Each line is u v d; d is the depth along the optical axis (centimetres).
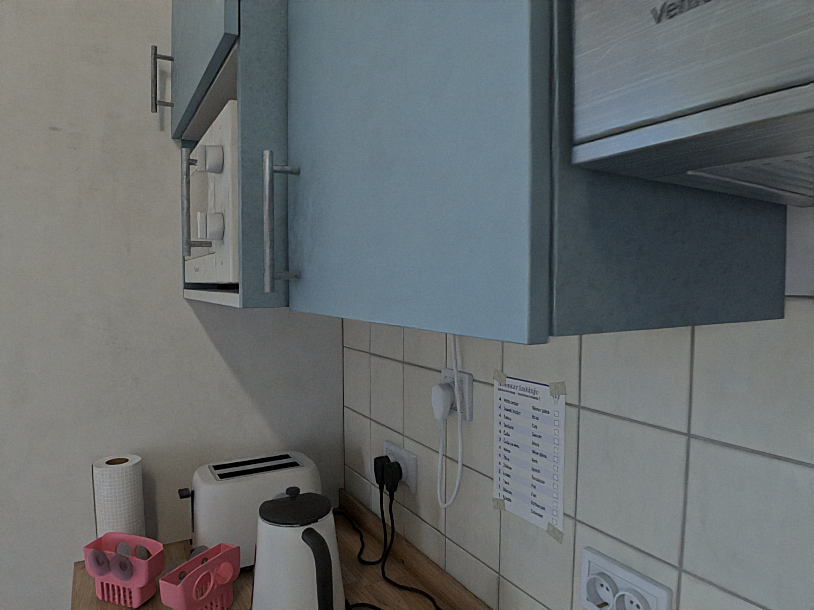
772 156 27.3
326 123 56.6
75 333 104.7
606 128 28.0
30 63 98.0
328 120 56.1
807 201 41.6
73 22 101.2
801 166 28.9
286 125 68.2
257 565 82.5
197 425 117.7
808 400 45.3
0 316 98.0
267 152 62.0
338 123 53.8
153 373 112.6
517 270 31.6
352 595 96.9
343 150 52.9
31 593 102.2
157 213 111.4
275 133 67.5
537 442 75.3
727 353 51.7
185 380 116.0
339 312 54.9
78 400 105.5
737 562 50.9
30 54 97.9
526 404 77.1
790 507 46.6
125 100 107.0
